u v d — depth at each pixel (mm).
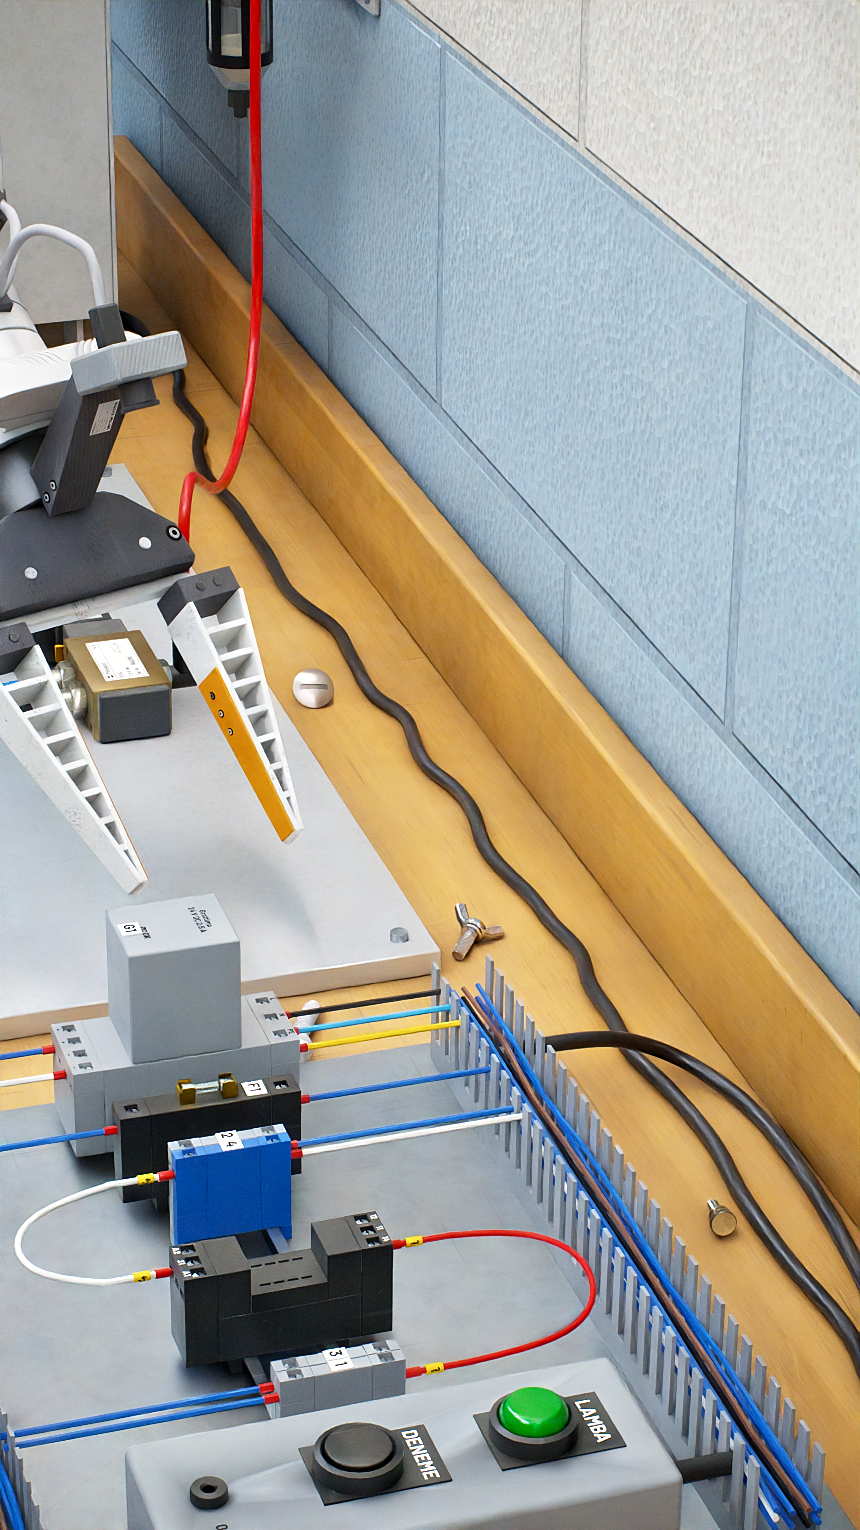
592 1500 1129
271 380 2099
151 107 2392
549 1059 1396
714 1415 1195
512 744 1740
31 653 1527
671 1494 1138
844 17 1304
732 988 1492
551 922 1600
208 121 2246
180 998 1373
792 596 1425
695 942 1528
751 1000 1472
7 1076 1490
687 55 1456
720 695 1516
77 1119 1383
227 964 1373
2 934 1573
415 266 1859
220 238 2255
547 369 1678
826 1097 1406
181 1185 1327
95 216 2097
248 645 1583
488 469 1785
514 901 1630
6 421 1527
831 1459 1264
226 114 2199
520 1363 1286
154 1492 1126
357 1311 1281
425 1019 1535
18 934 1574
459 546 1822
